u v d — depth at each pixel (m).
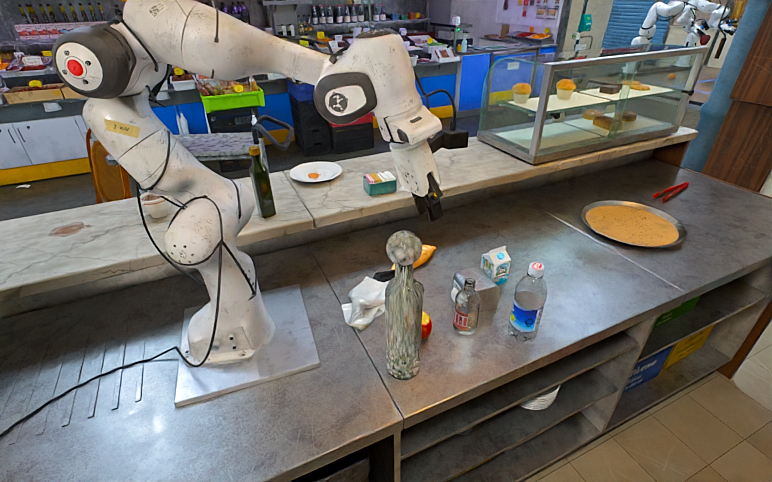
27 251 1.067
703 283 1.184
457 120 5.866
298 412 0.845
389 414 0.838
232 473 0.741
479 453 1.267
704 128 2.620
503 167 1.504
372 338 1.021
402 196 1.309
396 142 0.713
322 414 0.840
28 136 3.987
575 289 1.171
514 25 6.800
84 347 1.008
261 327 0.972
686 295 1.154
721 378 1.965
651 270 1.242
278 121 2.387
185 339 0.995
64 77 0.614
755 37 2.252
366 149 4.871
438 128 0.675
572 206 1.611
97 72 0.607
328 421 0.826
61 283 0.982
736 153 2.503
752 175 2.455
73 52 0.591
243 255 0.903
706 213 1.543
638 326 1.321
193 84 4.189
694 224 1.474
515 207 1.613
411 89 0.681
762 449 1.663
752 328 1.814
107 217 1.222
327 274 1.254
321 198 1.307
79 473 0.745
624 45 9.983
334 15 5.772
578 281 1.203
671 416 1.797
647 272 1.234
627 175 1.863
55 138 4.087
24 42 4.309
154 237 1.116
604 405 1.542
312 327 1.058
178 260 0.748
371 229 1.485
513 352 0.974
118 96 0.681
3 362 0.975
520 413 1.384
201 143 2.344
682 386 1.768
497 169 1.489
